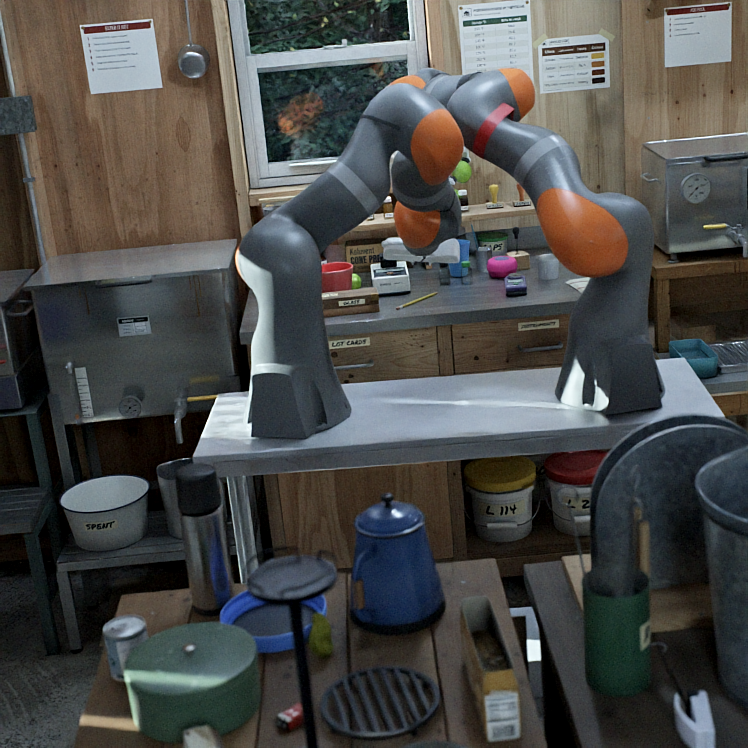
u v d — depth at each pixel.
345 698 1.869
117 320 3.455
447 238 3.017
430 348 3.304
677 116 3.714
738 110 3.717
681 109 3.708
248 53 3.710
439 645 1.987
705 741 1.715
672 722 1.793
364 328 3.247
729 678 1.829
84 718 1.878
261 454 2.580
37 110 3.716
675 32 3.632
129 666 1.844
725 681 1.847
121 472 4.110
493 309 3.247
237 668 1.813
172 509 3.452
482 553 3.528
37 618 3.718
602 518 2.050
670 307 3.909
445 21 3.689
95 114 3.728
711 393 3.322
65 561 3.421
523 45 3.721
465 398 2.774
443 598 2.081
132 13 3.639
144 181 3.800
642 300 2.622
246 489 3.014
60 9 3.625
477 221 3.892
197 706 1.775
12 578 3.981
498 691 1.710
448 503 3.456
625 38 3.632
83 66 3.681
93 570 3.986
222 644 1.878
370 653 1.982
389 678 1.910
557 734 2.298
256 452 2.579
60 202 3.809
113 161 3.776
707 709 1.755
